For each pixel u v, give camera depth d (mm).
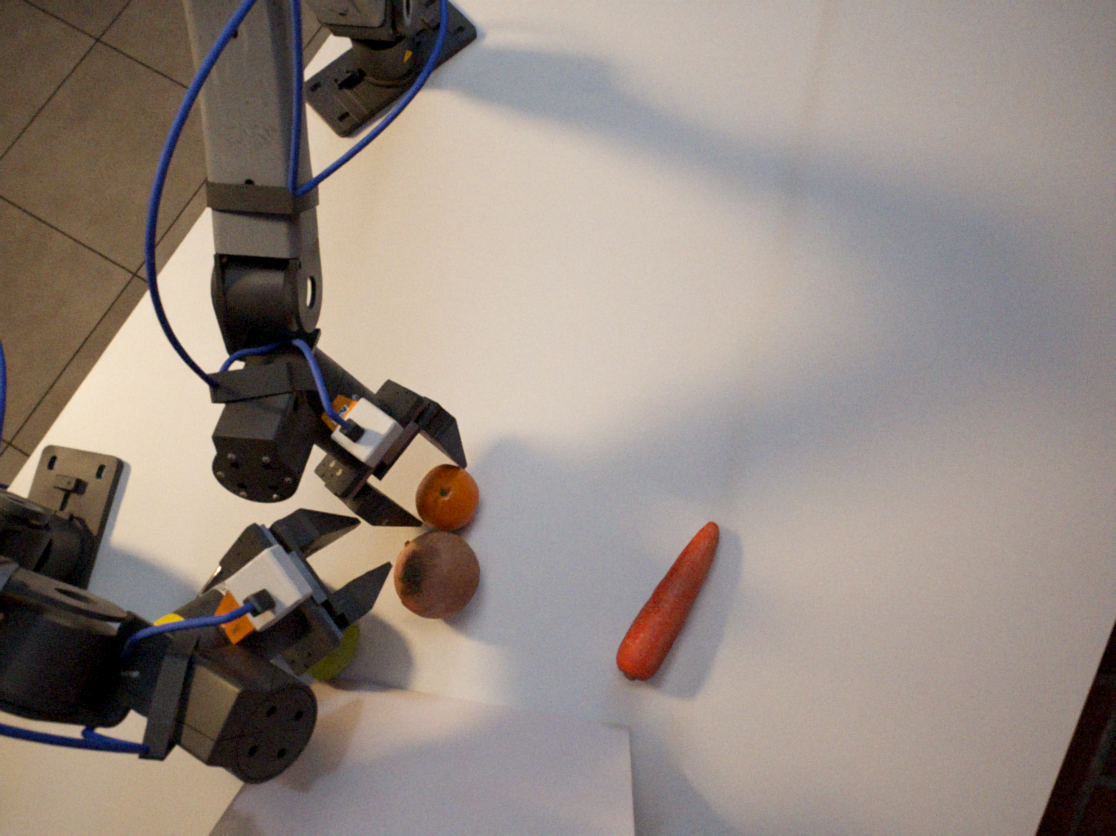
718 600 779
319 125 889
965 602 782
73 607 447
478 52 914
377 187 873
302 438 605
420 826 582
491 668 761
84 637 452
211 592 558
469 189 874
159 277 846
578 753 697
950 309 851
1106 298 857
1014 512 802
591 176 880
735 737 750
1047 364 839
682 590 748
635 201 874
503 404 820
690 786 740
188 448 805
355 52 859
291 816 572
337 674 758
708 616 775
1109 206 882
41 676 440
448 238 861
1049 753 751
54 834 722
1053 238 872
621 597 778
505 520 793
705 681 761
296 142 519
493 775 650
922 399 828
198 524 787
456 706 739
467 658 763
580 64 912
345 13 725
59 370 1651
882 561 789
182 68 1816
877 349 839
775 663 766
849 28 929
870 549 792
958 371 835
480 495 798
